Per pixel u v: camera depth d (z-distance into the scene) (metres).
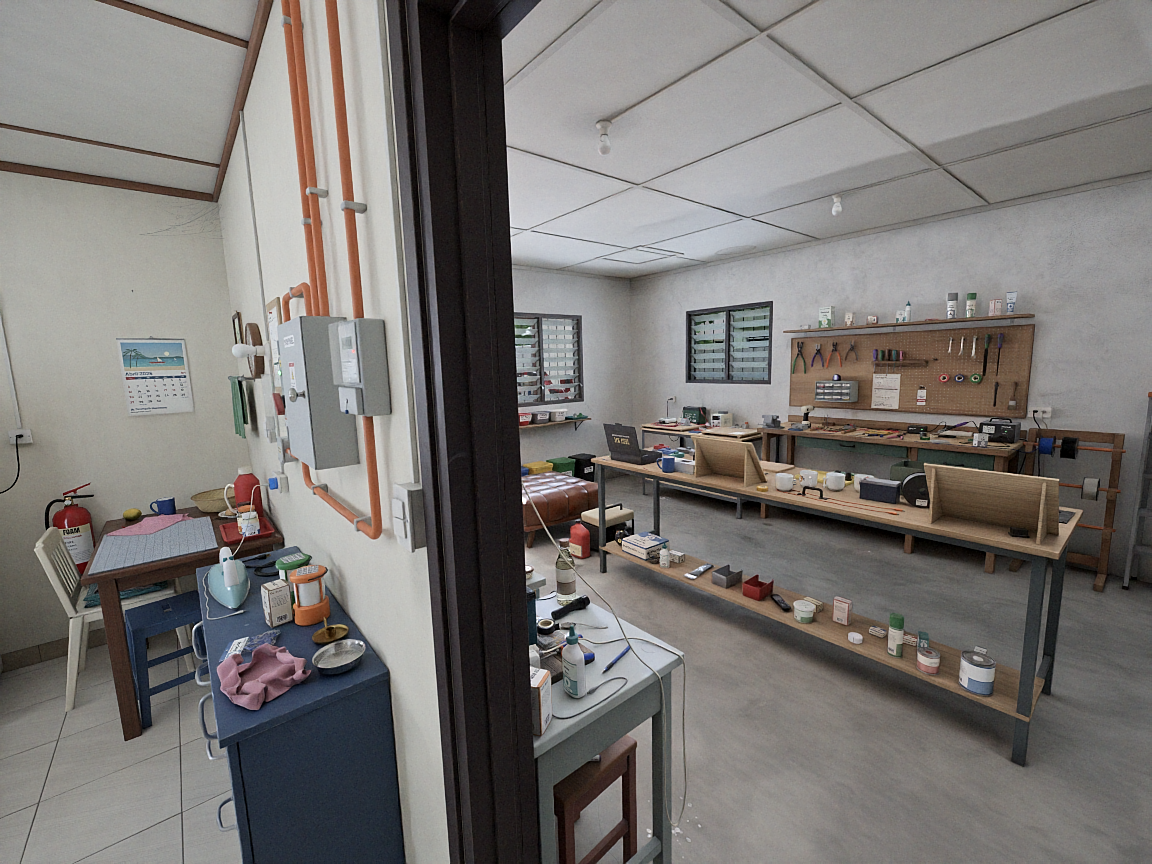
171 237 2.851
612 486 6.055
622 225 3.877
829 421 4.634
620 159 2.608
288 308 1.555
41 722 2.196
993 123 2.317
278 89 1.436
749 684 2.315
